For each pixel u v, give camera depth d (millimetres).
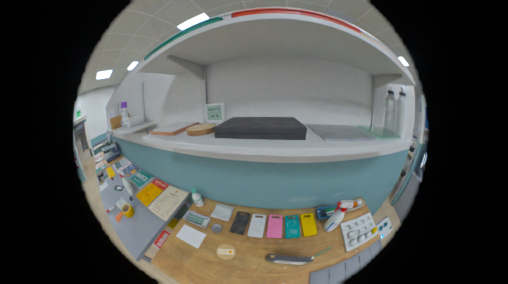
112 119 433
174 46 185
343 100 351
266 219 498
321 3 526
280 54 327
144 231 230
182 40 172
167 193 603
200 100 467
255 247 329
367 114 332
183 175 641
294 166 473
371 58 142
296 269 168
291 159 466
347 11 400
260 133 247
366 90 303
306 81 367
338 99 356
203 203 589
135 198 433
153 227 294
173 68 342
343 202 293
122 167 722
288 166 478
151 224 307
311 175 470
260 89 410
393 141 145
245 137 257
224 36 200
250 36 210
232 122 306
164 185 677
